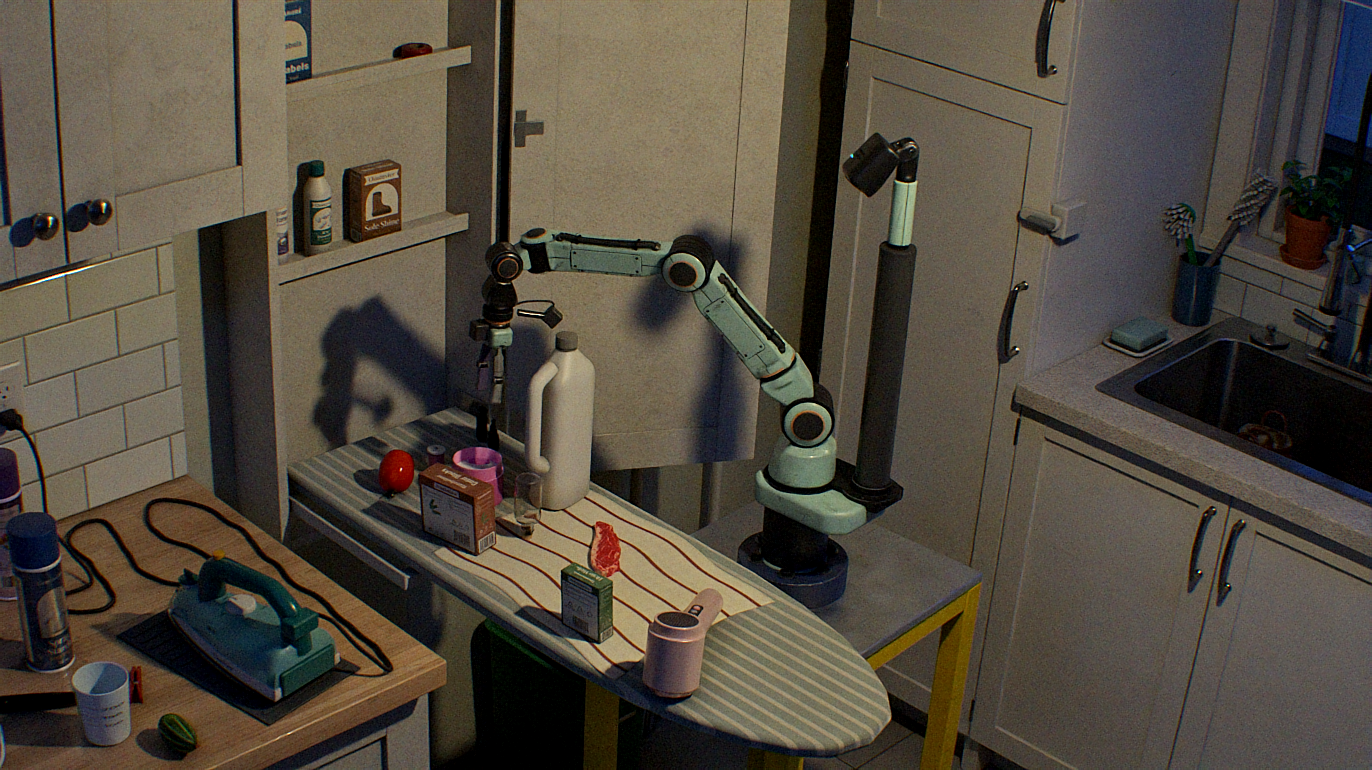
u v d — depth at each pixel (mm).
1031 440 3352
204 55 2205
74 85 2078
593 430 3112
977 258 3334
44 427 2586
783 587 2750
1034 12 3091
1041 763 3552
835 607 2778
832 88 3633
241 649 2295
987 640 3566
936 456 3541
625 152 2905
